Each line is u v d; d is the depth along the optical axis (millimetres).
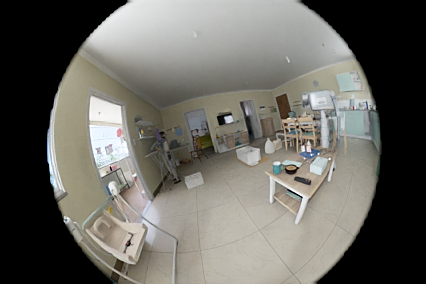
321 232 216
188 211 1168
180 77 2003
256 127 4849
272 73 2476
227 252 498
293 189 564
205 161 3444
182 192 1728
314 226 326
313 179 459
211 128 4203
